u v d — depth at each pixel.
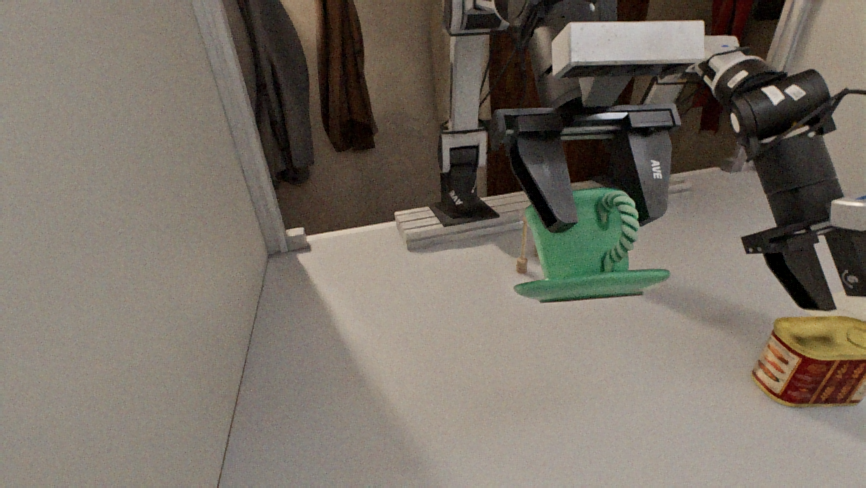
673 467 0.357
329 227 1.762
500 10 0.395
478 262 0.713
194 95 0.508
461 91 0.660
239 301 0.537
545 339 0.519
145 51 0.384
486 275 0.671
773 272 0.400
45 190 0.219
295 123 1.363
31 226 0.204
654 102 0.747
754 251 0.392
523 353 0.498
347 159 1.649
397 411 0.429
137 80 0.356
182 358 0.343
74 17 0.277
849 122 0.870
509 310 0.580
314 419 0.426
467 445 0.388
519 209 0.835
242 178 0.685
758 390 0.427
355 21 1.278
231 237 0.555
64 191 0.234
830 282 0.597
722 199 0.913
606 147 0.312
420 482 0.357
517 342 0.517
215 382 0.404
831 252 0.407
